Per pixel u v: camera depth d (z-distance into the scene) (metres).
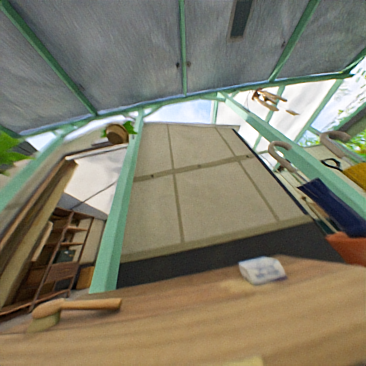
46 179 1.216
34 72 1.170
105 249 0.519
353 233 0.257
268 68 1.639
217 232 0.668
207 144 1.220
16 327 0.200
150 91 1.656
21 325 0.206
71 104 1.591
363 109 1.671
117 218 0.610
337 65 1.713
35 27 0.911
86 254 2.739
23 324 0.210
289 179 3.063
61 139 1.502
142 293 0.293
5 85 1.188
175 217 0.754
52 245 1.844
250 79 1.751
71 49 1.083
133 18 0.997
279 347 0.092
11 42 0.931
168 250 0.633
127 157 0.946
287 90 1.976
